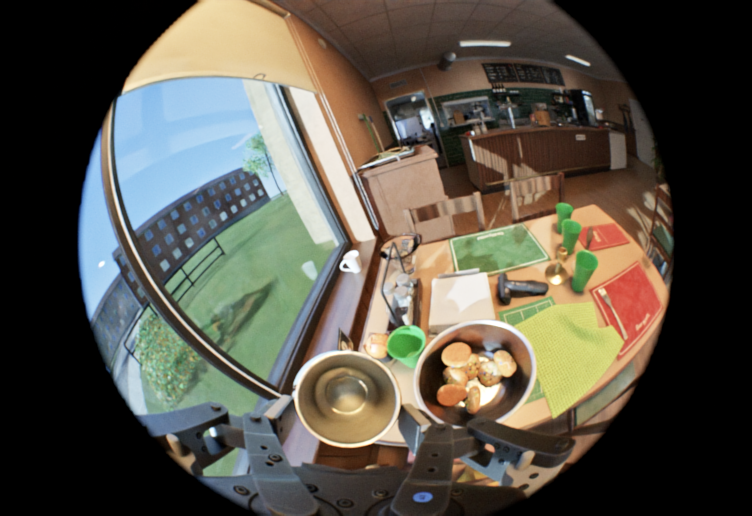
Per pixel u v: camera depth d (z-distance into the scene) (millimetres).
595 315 230
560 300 343
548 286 378
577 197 1586
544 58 1786
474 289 474
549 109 2792
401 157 1221
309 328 771
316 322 828
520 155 2120
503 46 1843
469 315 415
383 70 3186
